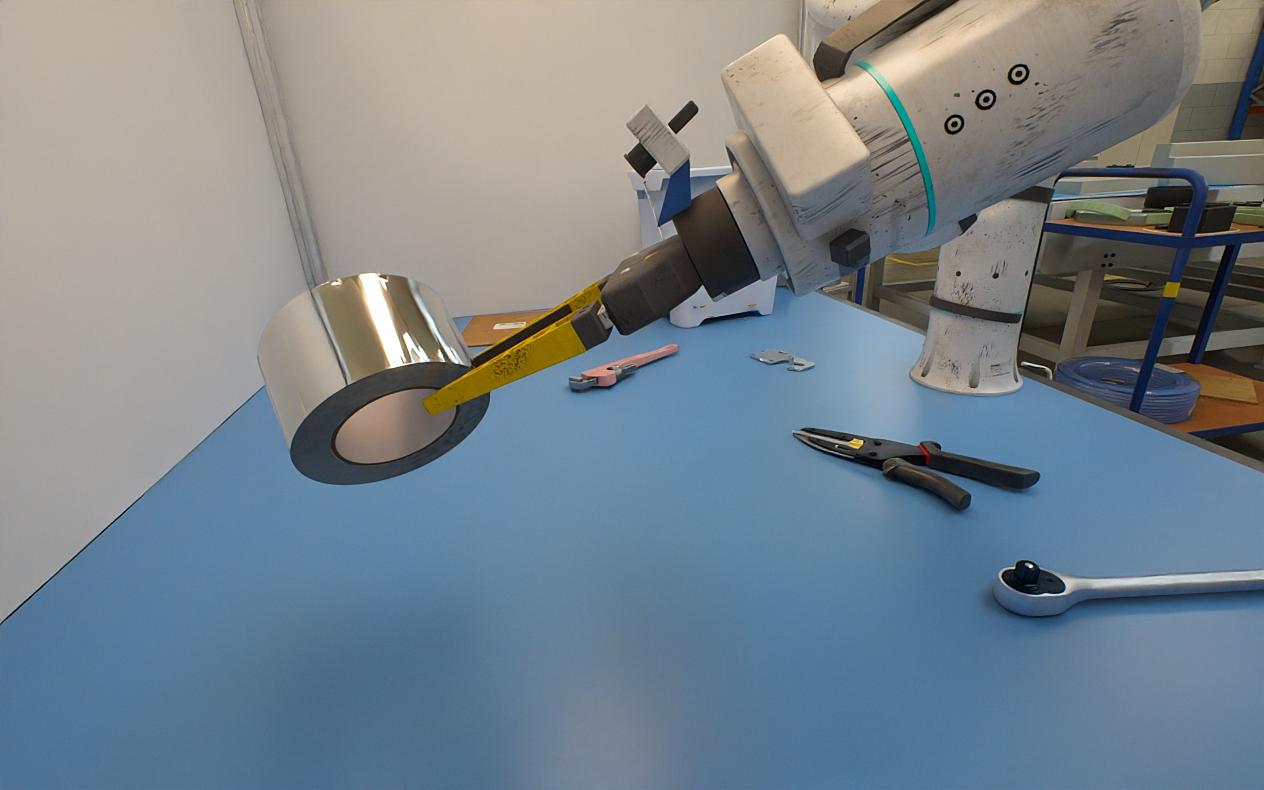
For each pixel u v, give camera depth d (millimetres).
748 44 1425
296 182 1331
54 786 386
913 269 5271
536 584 544
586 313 296
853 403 883
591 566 564
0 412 563
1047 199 793
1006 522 589
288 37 1262
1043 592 466
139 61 853
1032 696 406
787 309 1422
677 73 1421
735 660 449
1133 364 2051
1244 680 407
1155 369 1997
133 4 855
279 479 766
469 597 533
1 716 441
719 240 309
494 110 1382
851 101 274
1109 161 7055
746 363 1078
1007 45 252
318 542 628
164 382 820
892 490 656
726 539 591
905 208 280
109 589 575
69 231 679
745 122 281
